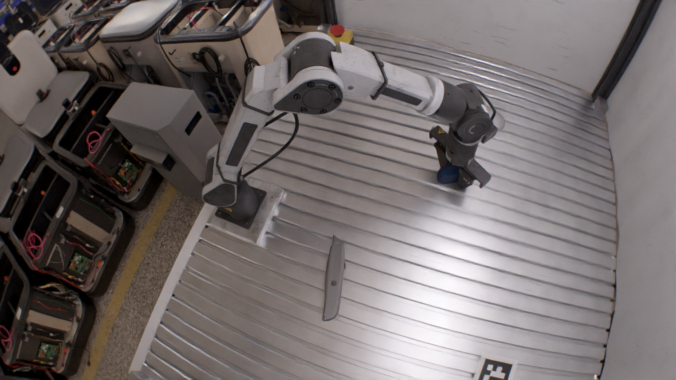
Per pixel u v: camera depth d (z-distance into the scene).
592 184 0.610
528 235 0.576
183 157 1.172
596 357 0.420
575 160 0.640
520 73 0.794
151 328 0.572
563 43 0.661
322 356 0.522
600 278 0.498
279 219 0.667
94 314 1.346
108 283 1.432
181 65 1.482
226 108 1.879
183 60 1.441
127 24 1.472
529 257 0.554
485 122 0.435
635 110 0.518
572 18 0.584
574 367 0.424
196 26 1.440
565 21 0.603
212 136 1.268
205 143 1.237
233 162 0.481
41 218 1.201
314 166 0.716
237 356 0.533
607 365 0.394
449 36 0.838
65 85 1.526
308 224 0.650
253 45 1.344
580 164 0.632
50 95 1.517
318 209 0.663
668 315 0.274
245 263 0.624
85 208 1.275
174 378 0.514
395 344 0.517
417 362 0.505
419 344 0.522
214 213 0.667
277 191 0.675
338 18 0.935
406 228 0.634
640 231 0.443
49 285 1.083
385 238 0.629
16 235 1.109
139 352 0.545
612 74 0.603
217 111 1.878
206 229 0.670
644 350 0.301
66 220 1.129
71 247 1.218
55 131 1.423
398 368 0.495
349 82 0.360
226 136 0.456
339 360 0.515
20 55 1.281
